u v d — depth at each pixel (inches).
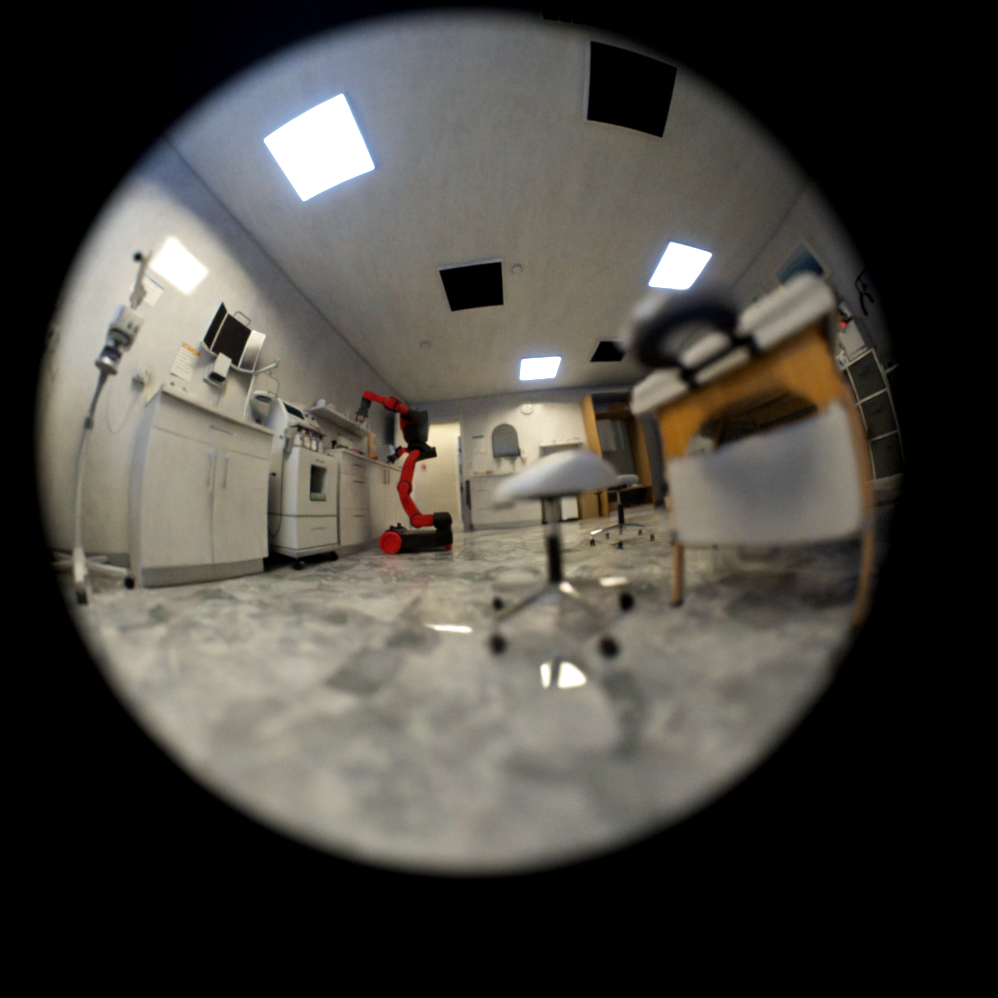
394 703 11.68
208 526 27.23
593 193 42.80
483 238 62.53
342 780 3.74
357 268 68.24
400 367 137.18
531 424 172.79
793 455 8.61
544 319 102.87
